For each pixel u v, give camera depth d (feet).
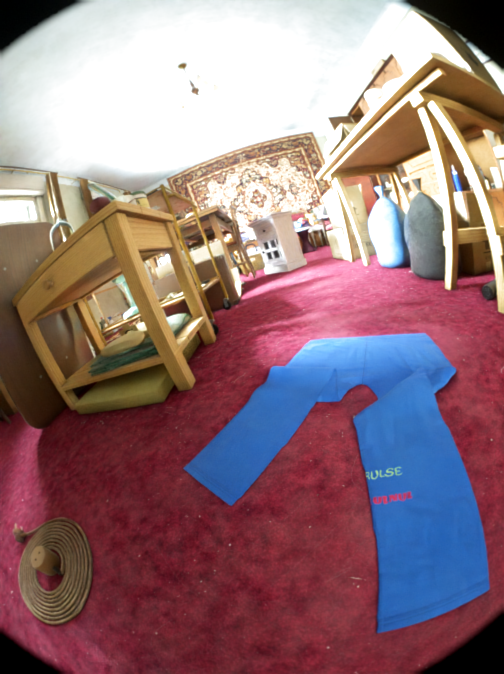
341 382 1.344
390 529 0.463
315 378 1.446
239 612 0.345
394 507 0.533
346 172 3.740
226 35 2.175
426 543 0.330
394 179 3.664
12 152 3.053
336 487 0.745
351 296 2.780
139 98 4.827
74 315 3.069
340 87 5.880
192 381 2.039
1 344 1.632
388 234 3.036
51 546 0.559
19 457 1.579
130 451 1.385
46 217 6.576
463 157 0.727
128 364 2.027
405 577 0.262
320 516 0.652
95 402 2.080
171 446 1.338
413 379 0.989
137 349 2.098
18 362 1.895
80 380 2.187
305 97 7.325
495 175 1.682
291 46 2.901
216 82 5.288
